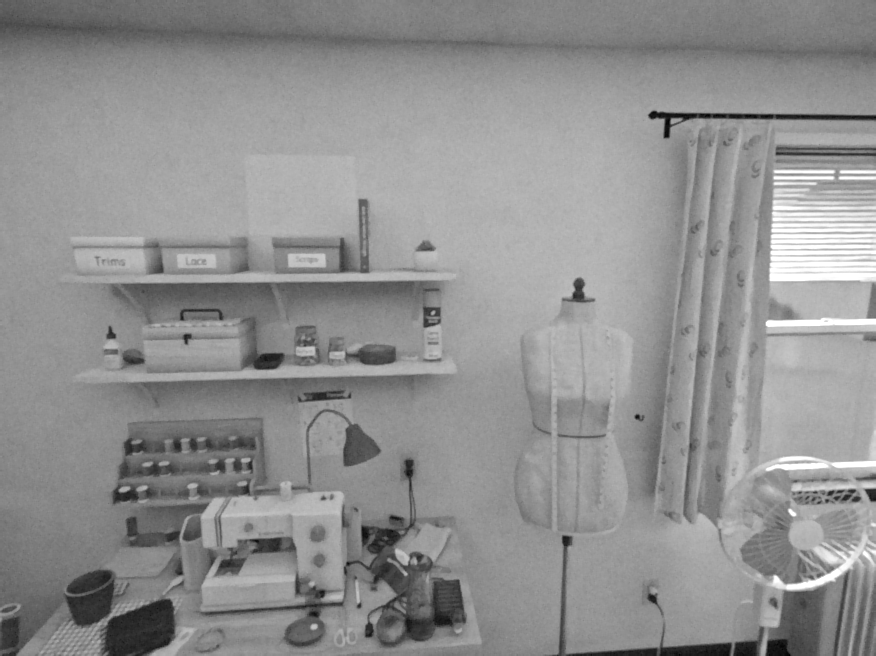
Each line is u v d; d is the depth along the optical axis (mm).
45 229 1606
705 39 1606
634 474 1953
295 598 1418
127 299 1666
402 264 1728
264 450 1800
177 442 1756
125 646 1269
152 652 1279
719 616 2106
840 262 1834
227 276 1460
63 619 1394
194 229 1646
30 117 1547
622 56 1673
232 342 1509
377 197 1681
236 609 1405
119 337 1685
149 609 1384
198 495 1672
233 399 1757
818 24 1504
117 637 1294
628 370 1463
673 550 2030
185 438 1737
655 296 1832
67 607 1439
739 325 1694
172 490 1682
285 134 1620
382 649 1284
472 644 1302
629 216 1771
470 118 1663
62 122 1557
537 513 1546
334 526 1412
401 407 1819
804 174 1750
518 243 1752
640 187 1756
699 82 1711
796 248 1790
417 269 1579
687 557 2041
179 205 1629
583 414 1450
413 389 1808
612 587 2034
